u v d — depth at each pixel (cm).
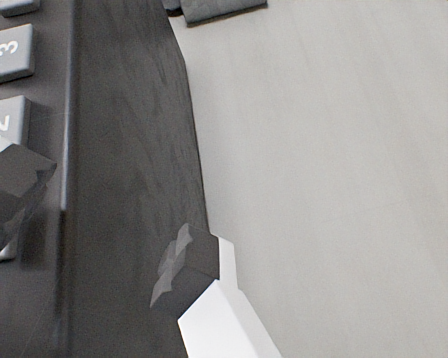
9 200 5.9
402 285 27.7
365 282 28.3
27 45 11.2
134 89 16.8
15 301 8.2
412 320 26.7
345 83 35.8
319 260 29.7
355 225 30.2
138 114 16.6
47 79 10.9
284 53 39.0
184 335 7.4
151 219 15.3
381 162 31.9
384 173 31.4
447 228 28.6
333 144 33.5
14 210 6.0
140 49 19.7
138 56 18.9
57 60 11.1
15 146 6.8
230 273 7.3
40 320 7.9
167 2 43.0
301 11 40.8
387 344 26.4
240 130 36.3
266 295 29.5
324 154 33.3
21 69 10.8
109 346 9.5
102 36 13.9
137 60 18.5
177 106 28.2
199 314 7.1
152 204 15.8
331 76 36.5
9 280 8.4
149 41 22.6
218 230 32.5
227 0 41.0
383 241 29.2
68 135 9.9
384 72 35.4
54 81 10.8
